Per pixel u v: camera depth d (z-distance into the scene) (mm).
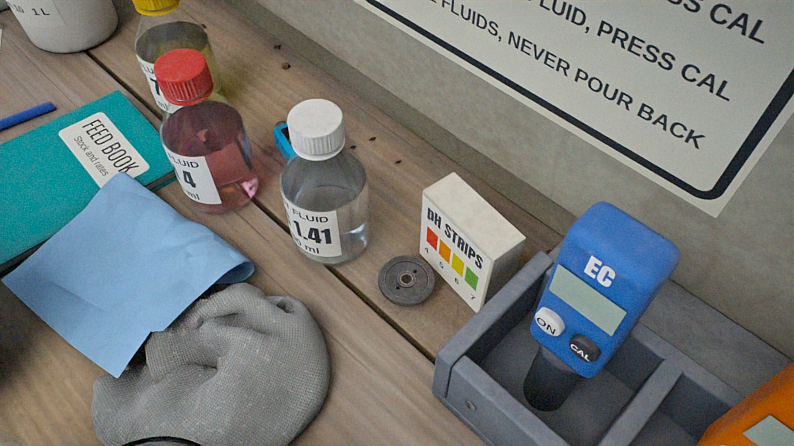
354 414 386
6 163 496
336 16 496
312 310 430
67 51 592
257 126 541
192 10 643
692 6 281
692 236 363
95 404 373
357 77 640
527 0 346
